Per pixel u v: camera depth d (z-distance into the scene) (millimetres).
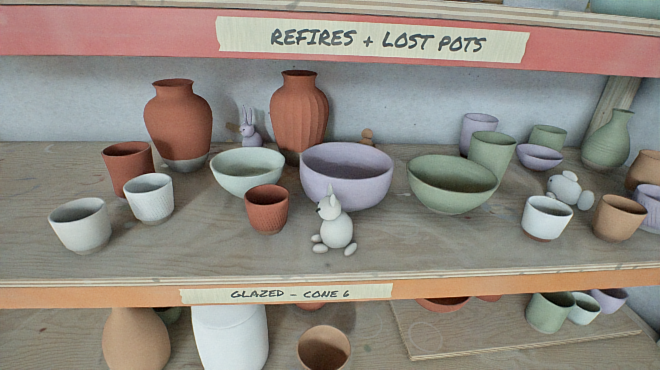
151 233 492
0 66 714
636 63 326
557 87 853
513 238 521
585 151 781
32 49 274
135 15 269
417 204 605
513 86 842
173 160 648
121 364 548
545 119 896
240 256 456
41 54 277
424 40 298
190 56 289
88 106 776
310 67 778
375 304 802
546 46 310
